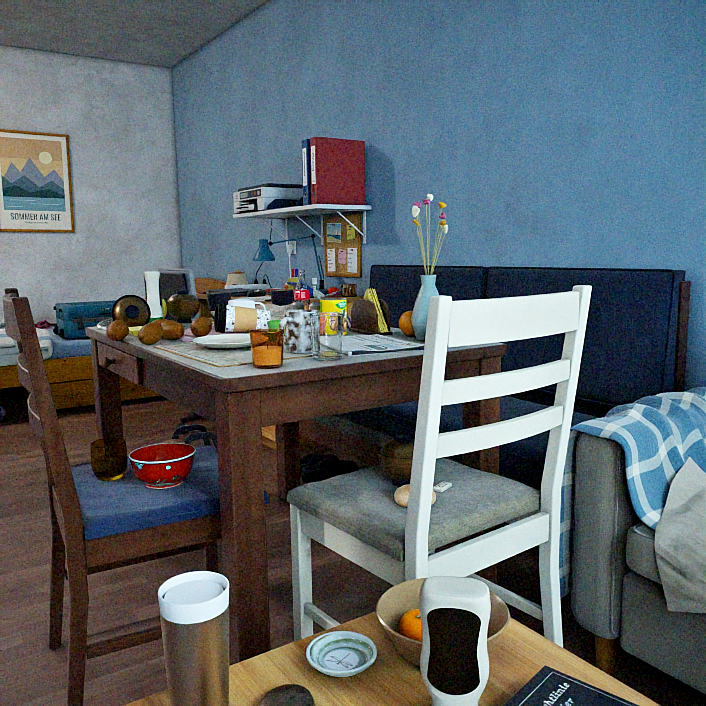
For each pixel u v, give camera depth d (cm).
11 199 504.0
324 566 212.2
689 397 159.9
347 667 90.2
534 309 119.8
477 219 282.4
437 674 76.0
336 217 369.8
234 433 132.1
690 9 200.8
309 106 384.2
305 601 151.6
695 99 202.1
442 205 176.2
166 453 158.8
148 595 195.9
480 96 274.2
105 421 223.1
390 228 332.4
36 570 212.4
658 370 206.7
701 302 206.6
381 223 338.2
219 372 135.4
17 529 244.4
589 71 231.2
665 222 213.7
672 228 212.0
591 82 231.0
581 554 149.2
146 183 557.8
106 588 200.3
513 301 116.2
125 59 530.3
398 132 320.1
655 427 146.3
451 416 224.1
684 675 133.7
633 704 78.0
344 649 94.2
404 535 123.3
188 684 76.3
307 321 154.3
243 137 458.5
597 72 228.7
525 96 255.2
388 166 329.0
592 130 232.5
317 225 389.5
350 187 338.1
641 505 138.8
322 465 297.2
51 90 510.9
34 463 321.6
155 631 141.9
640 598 140.4
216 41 479.6
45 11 423.1
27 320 122.3
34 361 123.7
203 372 136.6
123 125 542.4
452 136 290.0
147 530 138.3
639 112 217.5
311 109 382.7
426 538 118.7
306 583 151.2
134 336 196.1
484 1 267.6
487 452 171.9
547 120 247.8
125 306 203.7
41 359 124.2
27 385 130.7
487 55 269.0
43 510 262.2
